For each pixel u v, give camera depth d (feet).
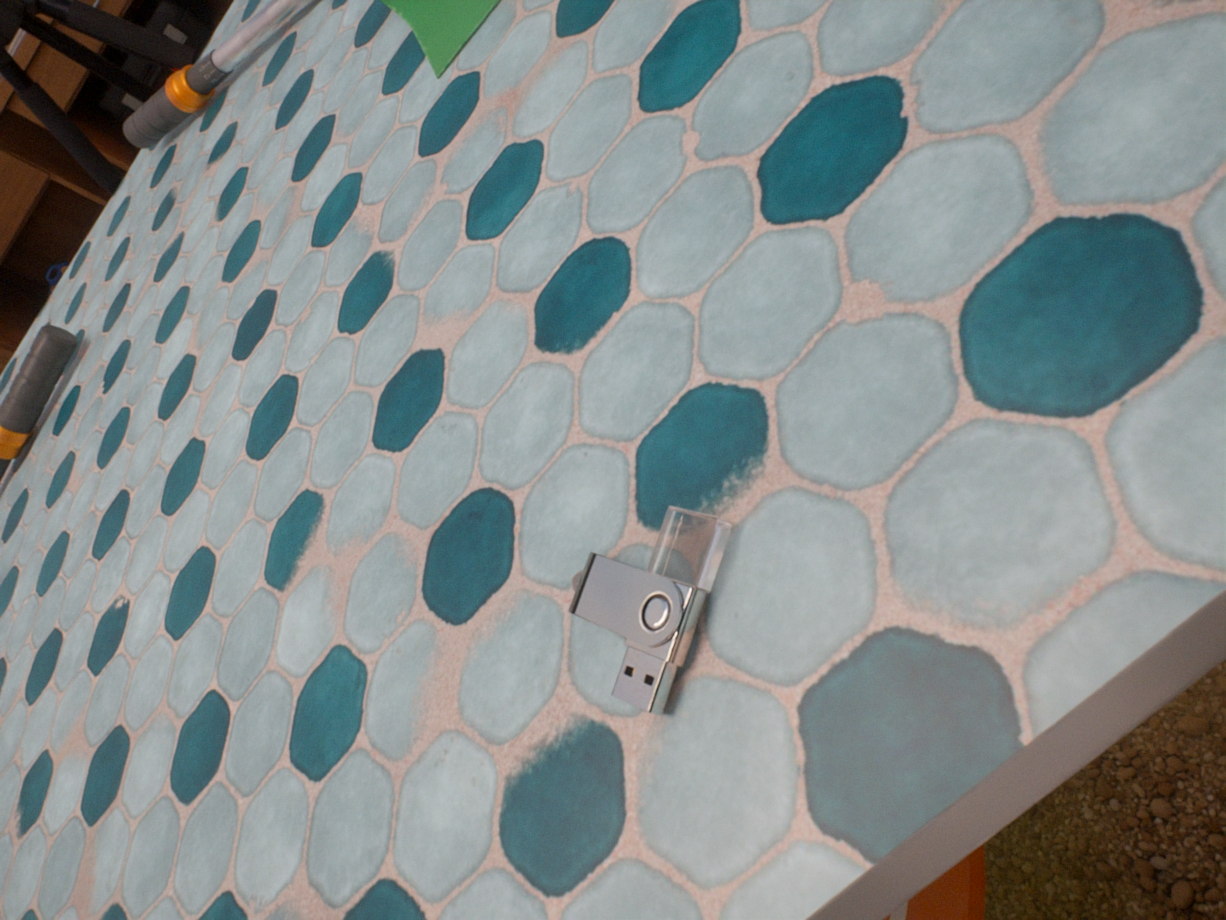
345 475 1.034
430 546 0.866
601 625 0.642
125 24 3.662
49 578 1.680
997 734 0.460
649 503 0.687
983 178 0.586
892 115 0.659
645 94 0.891
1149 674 0.455
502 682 0.728
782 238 0.691
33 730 1.444
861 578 0.543
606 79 0.952
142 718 1.176
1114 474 0.466
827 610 0.551
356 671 0.877
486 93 1.140
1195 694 2.507
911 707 0.495
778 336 0.658
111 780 1.173
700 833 0.556
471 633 0.777
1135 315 0.488
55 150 9.202
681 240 0.773
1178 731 2.504
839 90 0.706
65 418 2.034
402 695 0.813
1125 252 0.504
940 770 0.473
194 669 1.123
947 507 0.522
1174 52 0.526
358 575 0.937
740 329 0.687
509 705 0.713
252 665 1.024
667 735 0.599
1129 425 0.470
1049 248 0.536
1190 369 0.459
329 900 0.780
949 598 0.502
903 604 0.519
